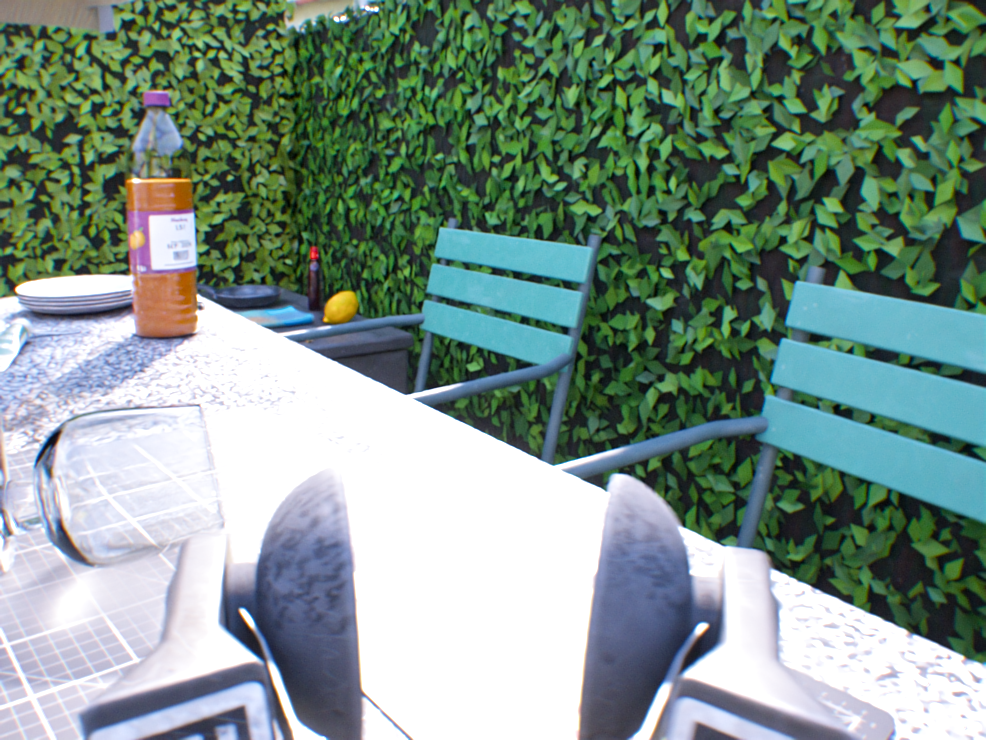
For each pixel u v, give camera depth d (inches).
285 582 3.84
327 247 104.28
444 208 80.86
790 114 48.40
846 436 36.14
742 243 51.96
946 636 43.70
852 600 48.84
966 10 37.93
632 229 60.40
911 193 42.59
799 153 48.30
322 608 3.71
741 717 3.00
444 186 80.89
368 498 21.52
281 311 83.51
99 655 14.00
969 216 39.66
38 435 25.61
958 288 41.26
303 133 107.13
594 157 63.10
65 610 15.38
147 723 2.89
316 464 23.81
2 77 84.85
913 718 12.78
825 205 47.35
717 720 3.05
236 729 3.09
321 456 24.47
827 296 37.89
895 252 43.86
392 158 88.61
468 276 61.12
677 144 55.31
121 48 91.55
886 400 34.72
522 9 66.58
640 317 61.31
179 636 3.27
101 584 16.48
